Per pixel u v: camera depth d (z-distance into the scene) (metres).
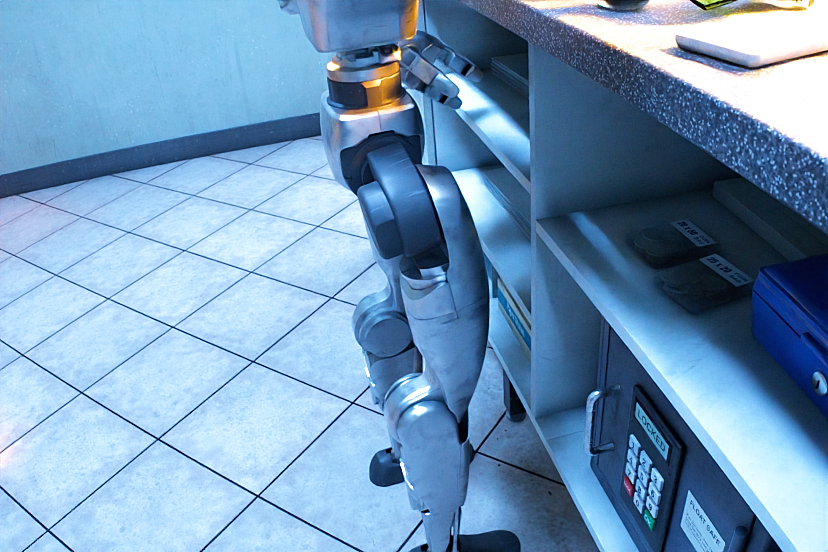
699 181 0.951
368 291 1.895
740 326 0.691
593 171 0.905
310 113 2.912
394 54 0.788
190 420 1.510
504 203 1.305
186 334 1.794
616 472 0.906
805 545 0.465
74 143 2.735
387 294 1.120
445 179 0.773
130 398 1.588
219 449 1.428
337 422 1.472
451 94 1.054
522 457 1.344
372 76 0.791
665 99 0.480
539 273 0.966
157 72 2.680
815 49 0.487
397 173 0.770
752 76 0.455
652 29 0.580
